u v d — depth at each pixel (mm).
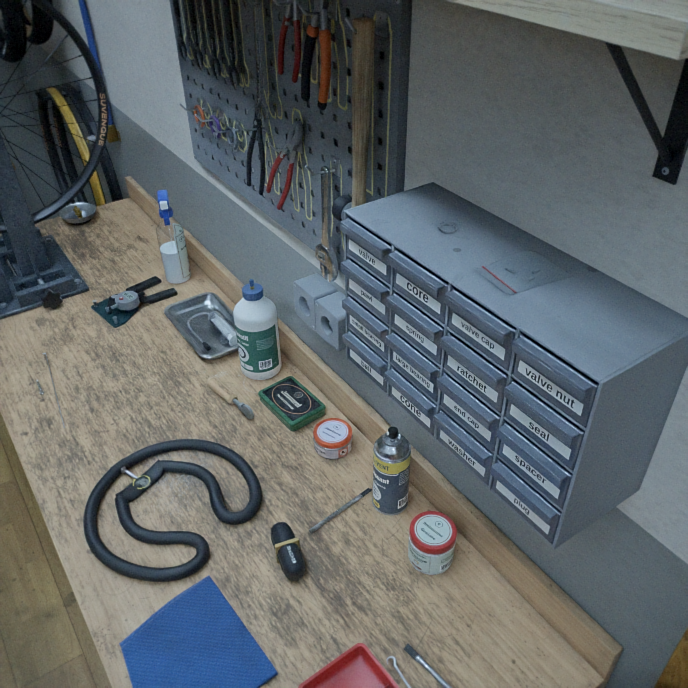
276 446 1327
